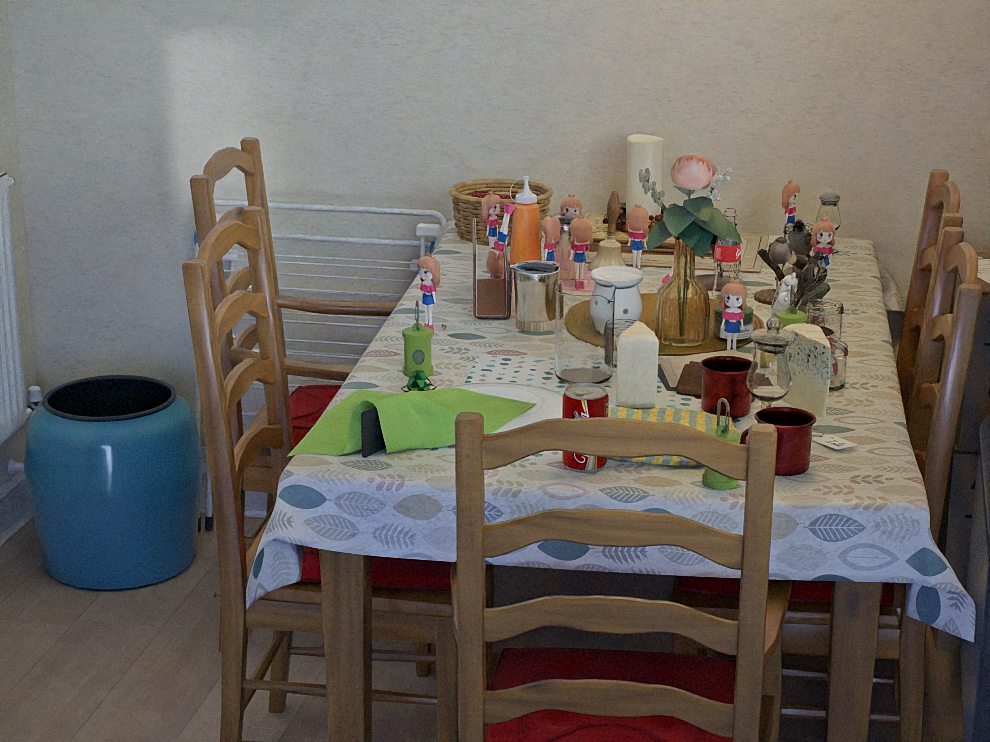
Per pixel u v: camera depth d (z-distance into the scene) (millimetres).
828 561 2636
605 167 4141
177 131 4308
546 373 3168
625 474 2733
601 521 2332
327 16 4155
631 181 3937
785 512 2632
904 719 3106
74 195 4408
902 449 2834
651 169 3916
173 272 4421
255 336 3918
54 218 4436
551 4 4051
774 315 3496
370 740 2966
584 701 2440
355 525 2736
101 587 4145
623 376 2975
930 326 3257
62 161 4387
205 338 3017
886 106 3982
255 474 3742
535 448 2305
